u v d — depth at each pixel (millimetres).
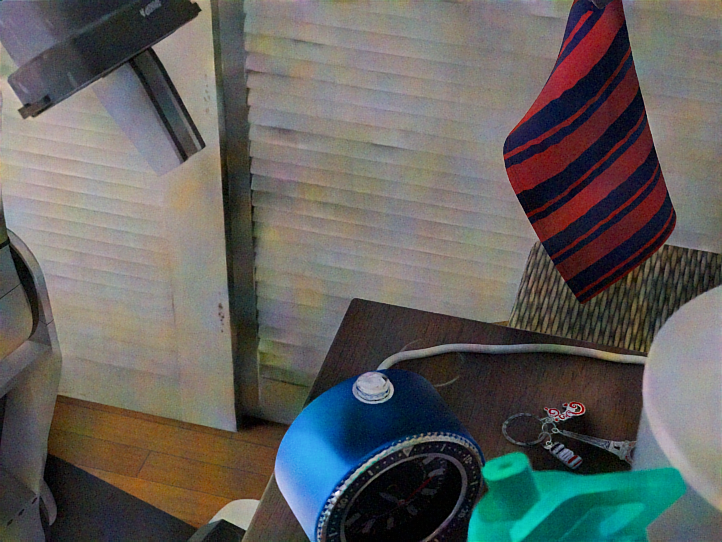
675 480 520
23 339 1351
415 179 1761
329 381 952
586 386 951
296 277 1924
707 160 1642
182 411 2083
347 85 1718
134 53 714
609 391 948
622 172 1100
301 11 1664
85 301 2007
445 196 1770
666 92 1591
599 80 1046
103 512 1742
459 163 1735
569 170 1076
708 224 1686
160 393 2072
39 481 1489
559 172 1074
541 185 1080
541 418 920
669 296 1437
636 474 523
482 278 1839
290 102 1748
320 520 765
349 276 1892
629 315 1412
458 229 1798
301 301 1939
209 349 1987
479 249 1808
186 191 1822
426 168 1746
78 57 688
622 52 1048
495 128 1695
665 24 1544
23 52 710
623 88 1061
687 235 1707
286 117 1765
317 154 1789
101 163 1838
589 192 1098
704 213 1674
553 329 1393
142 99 729
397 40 1656
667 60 1575
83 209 1908
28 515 1521
